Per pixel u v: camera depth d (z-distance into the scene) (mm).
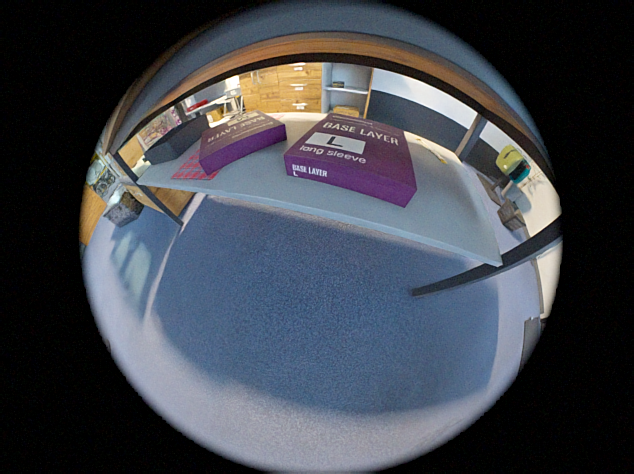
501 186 1273
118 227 756
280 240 748
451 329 499
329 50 211
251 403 343
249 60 225
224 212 836
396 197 227
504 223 833
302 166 242
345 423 307
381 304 599
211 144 278
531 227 700
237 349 479
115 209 563
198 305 555
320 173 244
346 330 547
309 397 389
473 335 450
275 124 305
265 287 631
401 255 714
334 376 444
